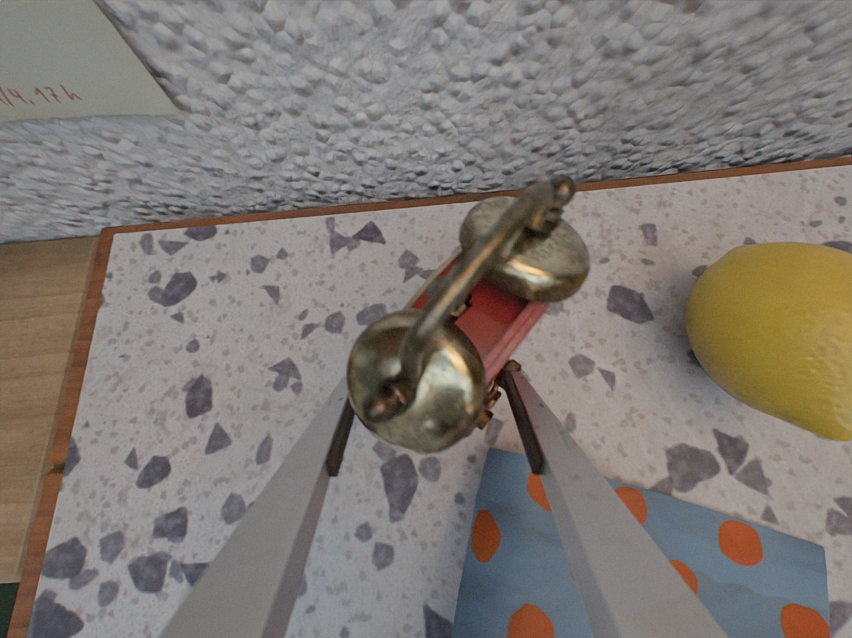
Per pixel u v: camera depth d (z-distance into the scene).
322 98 0.140
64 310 0.202
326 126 0.152
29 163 0.164
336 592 0.133
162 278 0.176
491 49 0.125
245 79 0.131
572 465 0.066
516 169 0.187
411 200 0.183
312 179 0.185
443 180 0.192
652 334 0.152
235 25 0.112
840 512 0.130
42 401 0.188
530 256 0.067
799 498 0.132
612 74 0.138
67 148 0.157
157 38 0.116
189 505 0.145
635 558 0.051
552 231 0.073
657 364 0.148
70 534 0.145
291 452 0.071
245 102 0.139
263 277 0.172
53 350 0.196
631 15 0.118
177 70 0.126
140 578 0.139
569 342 0.153
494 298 0.080
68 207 0.196
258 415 0.153
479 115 0.151
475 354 0.065
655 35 0.124
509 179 0.195
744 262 0.116
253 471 0.147
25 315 0.203
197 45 0.118
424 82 0.136
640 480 0.137
